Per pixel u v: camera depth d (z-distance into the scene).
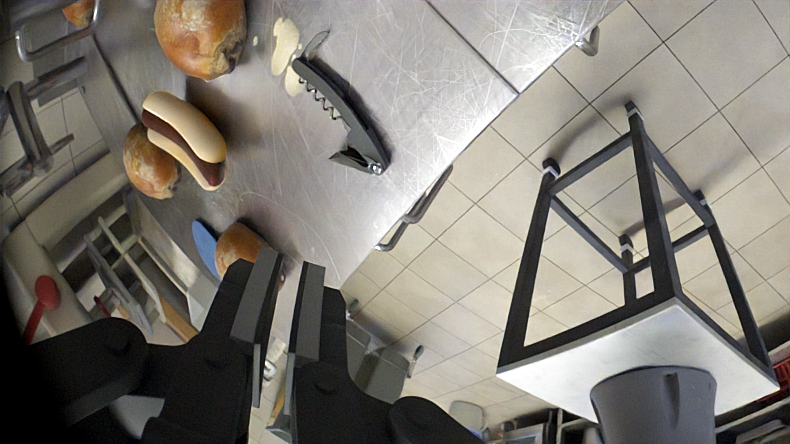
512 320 0.631
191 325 0.527
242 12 0.171
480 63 0.216
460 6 0.200
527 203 1.307
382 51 0.207
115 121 0.186
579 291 1.523
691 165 1.271
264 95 0.210
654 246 0.572
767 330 1.771
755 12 1.055
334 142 0.232
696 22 1.063
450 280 1.479
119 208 0.366
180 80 0.192
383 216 0.262
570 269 1.460
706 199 1.307
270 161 0.236
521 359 0.529
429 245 1.387
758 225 1.413
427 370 1.873
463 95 0.224
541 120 1.172
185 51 0.137
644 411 0.463
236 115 0.215
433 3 0.198
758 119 1.210
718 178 1.301
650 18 1.053
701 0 1.036
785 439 1.539
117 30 0.149
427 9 0.199
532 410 2.118
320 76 0.201
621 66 1.111
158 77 0.186
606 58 1.098
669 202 1.334
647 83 1.138
